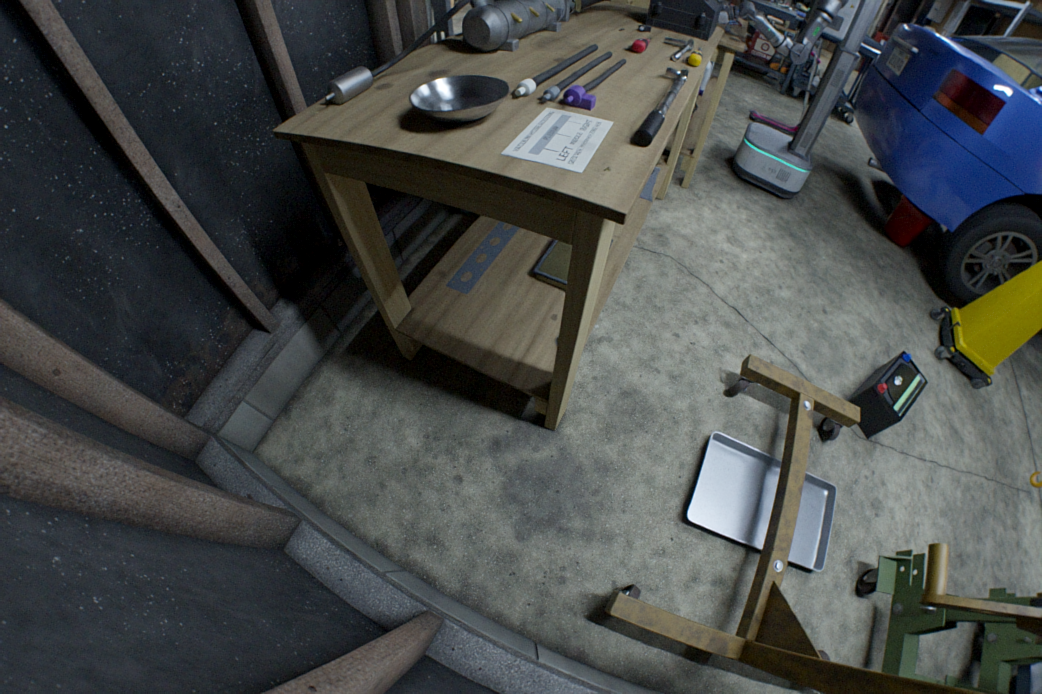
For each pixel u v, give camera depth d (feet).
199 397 2.952
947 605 0.764
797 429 3.212
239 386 3.129
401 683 1.494
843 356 4.279
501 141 1.522
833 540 3.103
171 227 2.137
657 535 3.260
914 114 3.552
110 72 1.209
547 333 3.598
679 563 3.117
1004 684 1.537
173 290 2.359
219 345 3.015
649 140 1.478
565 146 1.495
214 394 2.970
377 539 3.212
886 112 4.193
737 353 4.278
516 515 3.370
